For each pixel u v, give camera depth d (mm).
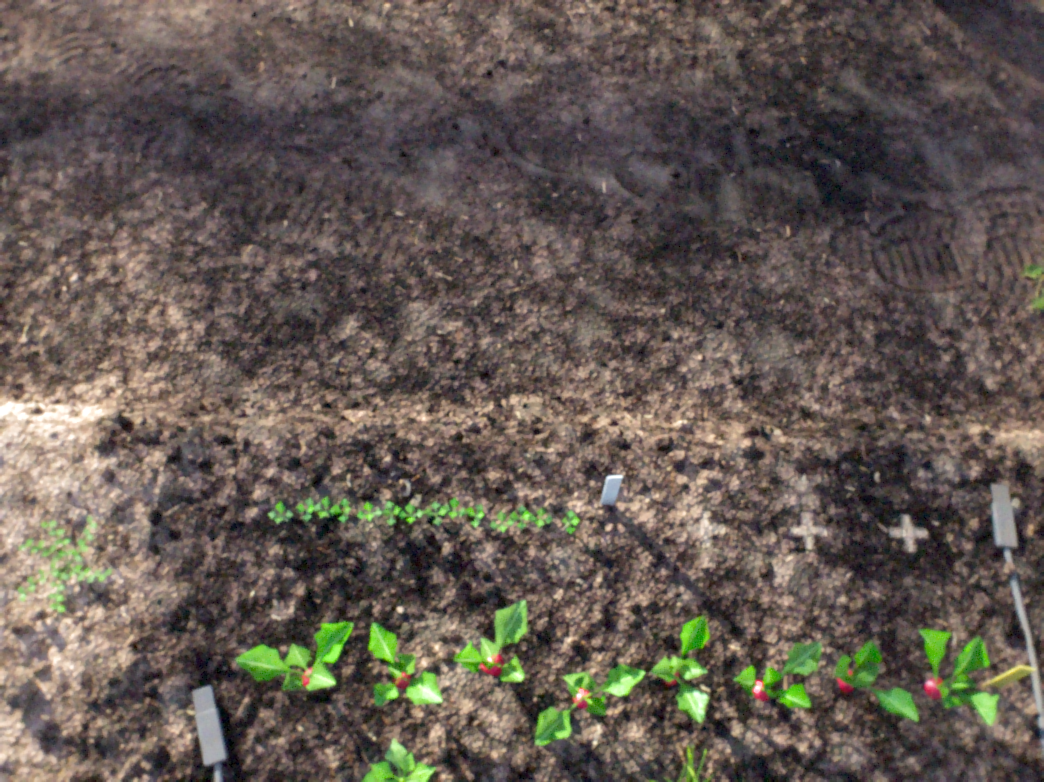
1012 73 1605
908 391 1304
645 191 1463
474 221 1429
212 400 1261
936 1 1684
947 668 1036
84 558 1075
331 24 1621
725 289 1380
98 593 1059
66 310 1343
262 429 1167
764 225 1436
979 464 1157
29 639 1025
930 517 1120
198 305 1347
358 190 1454
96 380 1290
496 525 1081
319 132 1506
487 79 1569
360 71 1572
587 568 1082
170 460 1142
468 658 971
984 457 1165
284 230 1414
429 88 1557
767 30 1637
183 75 1559
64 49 1584
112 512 1100
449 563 1082
